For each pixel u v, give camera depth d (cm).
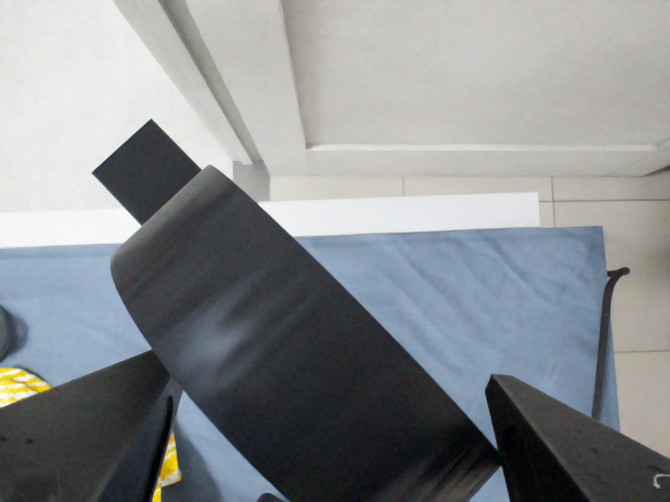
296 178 135.5
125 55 138.9
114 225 42.0
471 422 7.4
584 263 41.4
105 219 42.1
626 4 58.6
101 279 41.3
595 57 71.6
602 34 65.4
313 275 7.0
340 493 6.8
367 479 6.9
